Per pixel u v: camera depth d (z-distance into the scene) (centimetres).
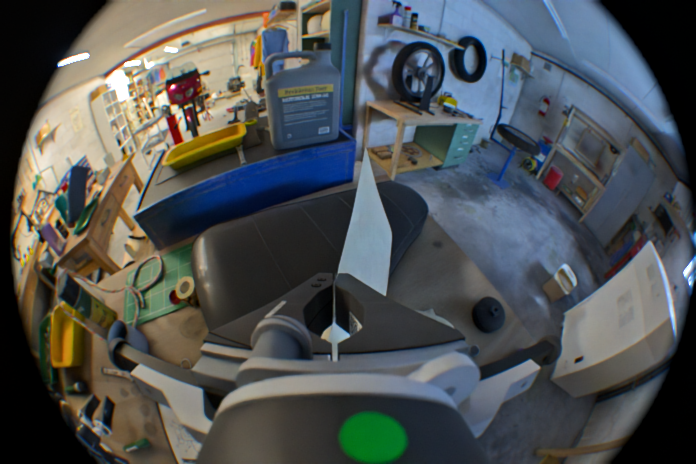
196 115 237.7
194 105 226.4
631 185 101.0
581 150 189.0
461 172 238.6
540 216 201.9
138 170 224.1
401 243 38.8
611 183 141.6
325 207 42.3
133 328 24.2
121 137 216.7
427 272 44.3
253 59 295.8
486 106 254.3
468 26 131.6
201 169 47.0
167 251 41.9
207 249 31.1
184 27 157.0
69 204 33.7
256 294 28.3
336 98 48.1
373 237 21.4
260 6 196.1
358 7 102.2
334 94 46.9
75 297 13.4
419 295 40.7
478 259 151.9
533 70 204.6
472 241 163.9
